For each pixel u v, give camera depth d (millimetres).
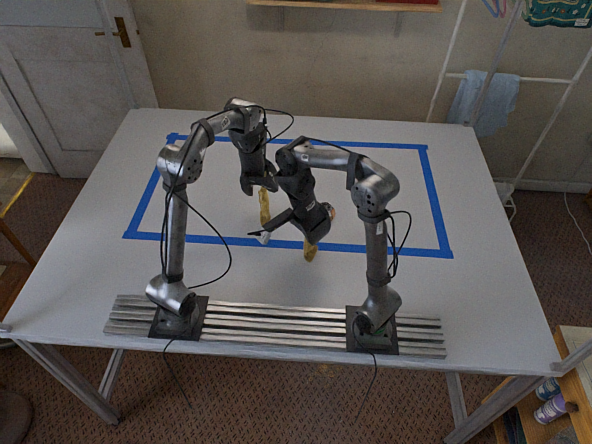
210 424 1757
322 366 1936
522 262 1260
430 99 2347
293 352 1053
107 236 1300
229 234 1314
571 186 2733
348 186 785
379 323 944
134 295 1157
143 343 1063
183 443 1705
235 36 2156
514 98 2116
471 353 1060
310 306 1144
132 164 1535
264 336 1052
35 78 2233
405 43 2118
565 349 1259
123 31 2005
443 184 1492
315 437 1730
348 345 1030
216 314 1113
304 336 1051
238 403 1817
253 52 2215
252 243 1291
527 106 2335
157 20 2123
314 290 1179
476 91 2017
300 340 1049
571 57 2109
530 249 2435
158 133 1667
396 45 2129
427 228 1347
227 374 1902
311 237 1079
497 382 1900
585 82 2203
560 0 1709
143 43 2222
